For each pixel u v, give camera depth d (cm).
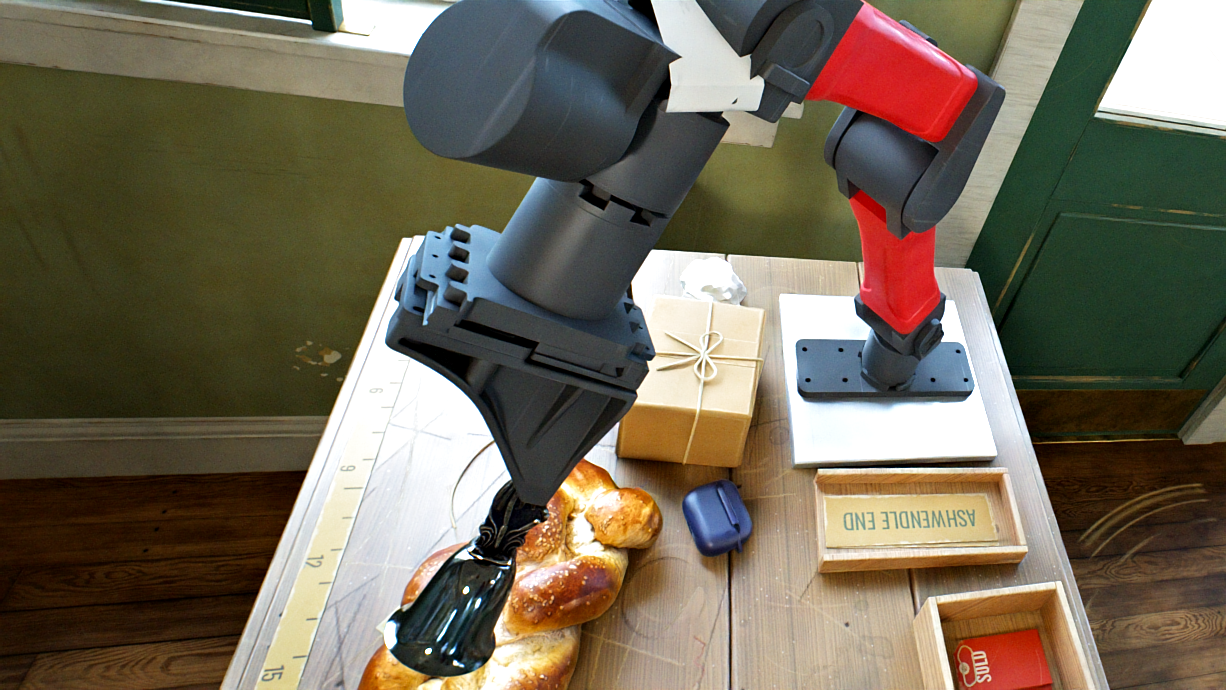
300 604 58.3
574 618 58.4
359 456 67.0
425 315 30.9
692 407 70.8
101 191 105.6
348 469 66.0
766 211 133.9
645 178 33.8
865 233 65.2
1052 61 124.4
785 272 97.9
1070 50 127.8
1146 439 218.3
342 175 111.9
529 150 27.7
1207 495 210.6
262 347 128.6
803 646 66.9
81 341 120.1
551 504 62.4
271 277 120.3
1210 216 165.5
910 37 46.2
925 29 117.8
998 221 150.1
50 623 121.4
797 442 79.6
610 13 30.0
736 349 76.8
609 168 33.3
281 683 54.7
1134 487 205.1
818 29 34.9
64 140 100.1
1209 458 220.6
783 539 73.1
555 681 56.3
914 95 49.7
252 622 57.1
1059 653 71.3
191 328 123.1
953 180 57.8
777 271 97.6
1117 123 140.9
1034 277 164.4
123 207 107.7
